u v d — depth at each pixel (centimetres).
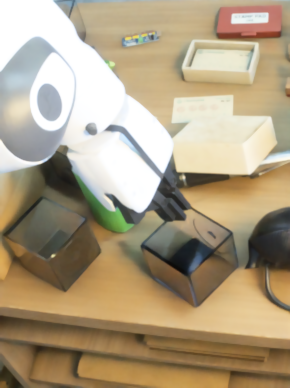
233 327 84.5
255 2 122.9
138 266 92.7
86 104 65.0
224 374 119.4
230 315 85.6
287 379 120.1
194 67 110.4
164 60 117.4
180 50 118.2
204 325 85.4
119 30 125.0
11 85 54.2
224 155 91.9
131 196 73.4
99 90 65.4
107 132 69.9
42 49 57.2
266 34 115.6
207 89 111.0
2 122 53.9
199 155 93.8
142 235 95.7
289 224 78.7
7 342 121.5
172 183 80.3
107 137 69.5
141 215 77.3
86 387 126.9
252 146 91.7
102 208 92.8
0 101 53.8
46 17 59.8
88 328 113.7
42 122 55.8
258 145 93.2
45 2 60.2
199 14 123.6
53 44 60.4
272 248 80.6
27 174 99.0
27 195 99.7
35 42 57.5
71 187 103.6
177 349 106.8
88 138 67.5
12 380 146.7
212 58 112.8
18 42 57.1
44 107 56.0
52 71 57.3
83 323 91.2
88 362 126.0
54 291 92.8
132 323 87.8
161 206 78.7
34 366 131.4
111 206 75.9
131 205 74.2
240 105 107.4
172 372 121.6
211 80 111.2
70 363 130.4
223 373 119.6
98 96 65.5
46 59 56.6
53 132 56.6
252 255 85.6
